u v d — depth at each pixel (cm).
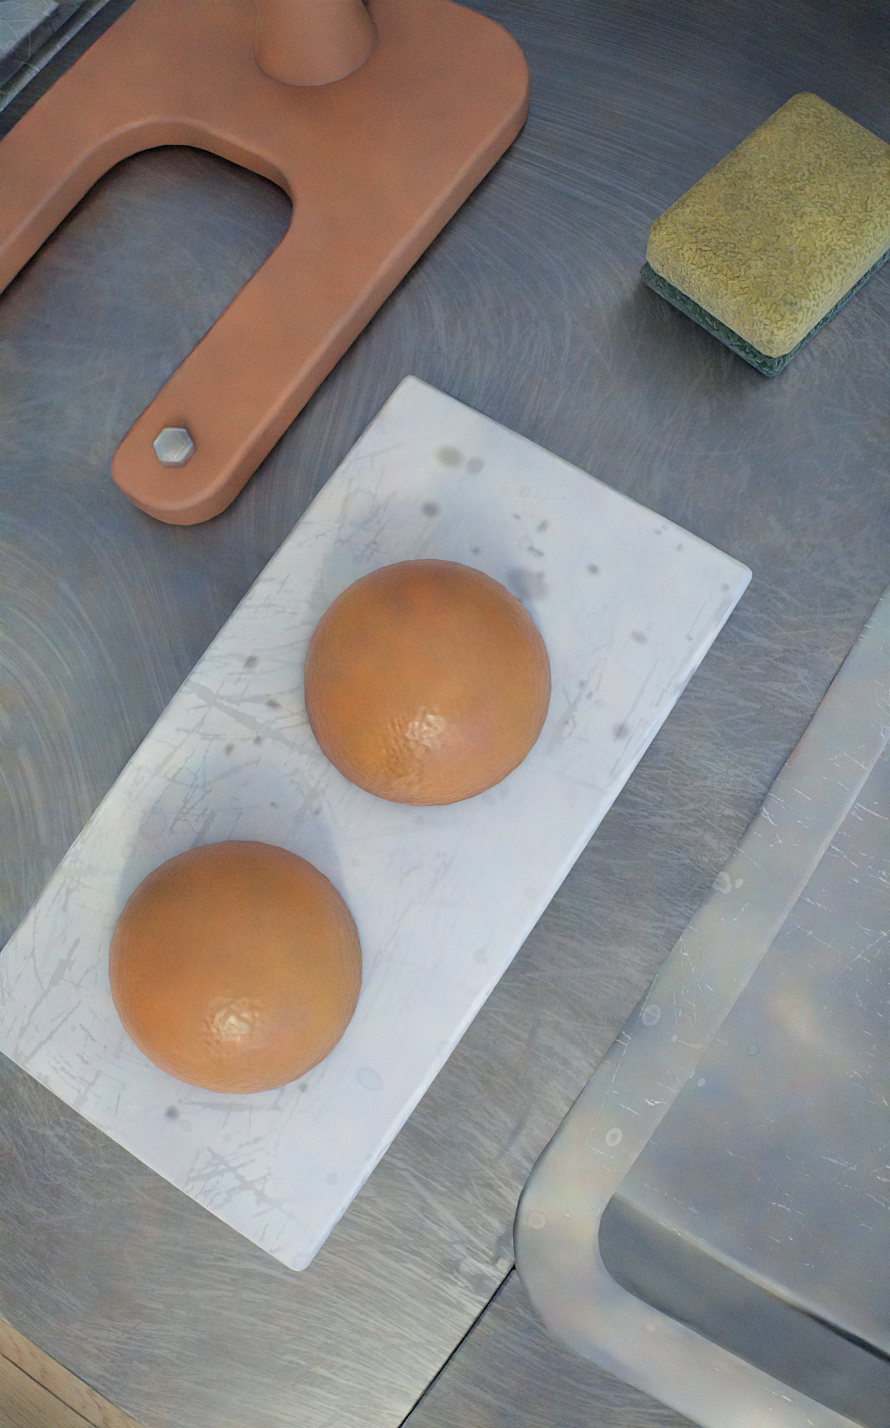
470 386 37.9
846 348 37.5
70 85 40.0
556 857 33.2
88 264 40.0
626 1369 30.7
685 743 34.9
